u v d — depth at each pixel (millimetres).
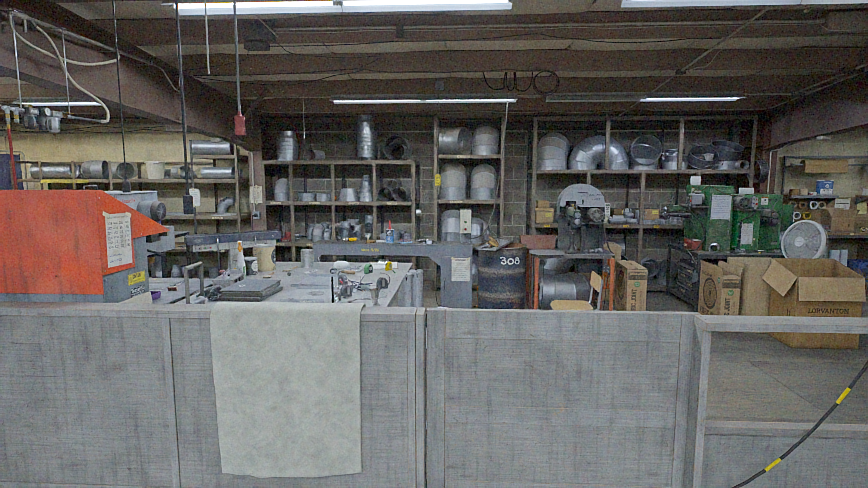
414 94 6760
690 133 8366
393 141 8646
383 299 3193
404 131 8583
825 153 8289
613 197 8559
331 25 4831
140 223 3177
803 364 5009
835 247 8460
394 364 2632
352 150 8702
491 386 2700
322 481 2733
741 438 2611
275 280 3426
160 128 8838
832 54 5539
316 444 2650
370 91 6857
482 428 2731
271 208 8788
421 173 8687
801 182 8364
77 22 4401
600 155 7843
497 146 7985
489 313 2648
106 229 2877
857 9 4564
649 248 8629
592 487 2733
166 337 2674
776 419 3894
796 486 2626
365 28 4772
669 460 2695
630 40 5128
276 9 3995
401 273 4015
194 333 2671
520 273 6363
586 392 2675
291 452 2670
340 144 8704
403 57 5790
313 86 6891
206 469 2762
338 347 2603
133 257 3113
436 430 2742
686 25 4658
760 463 2622
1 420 2794
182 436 2746
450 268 6600
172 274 8402
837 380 4624
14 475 2830
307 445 2654
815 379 4646
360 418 2668
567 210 6455
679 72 5631
